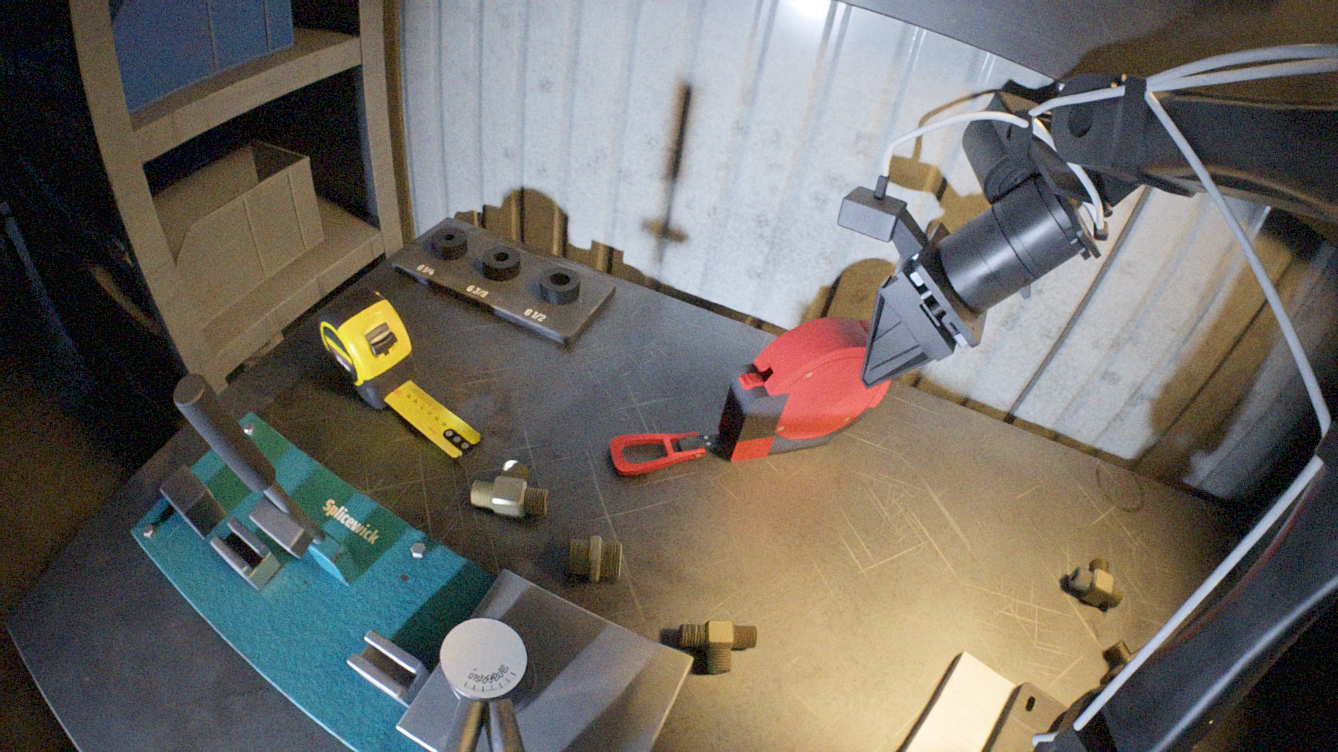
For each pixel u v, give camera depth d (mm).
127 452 1164
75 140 335
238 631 282
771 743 314
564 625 328
